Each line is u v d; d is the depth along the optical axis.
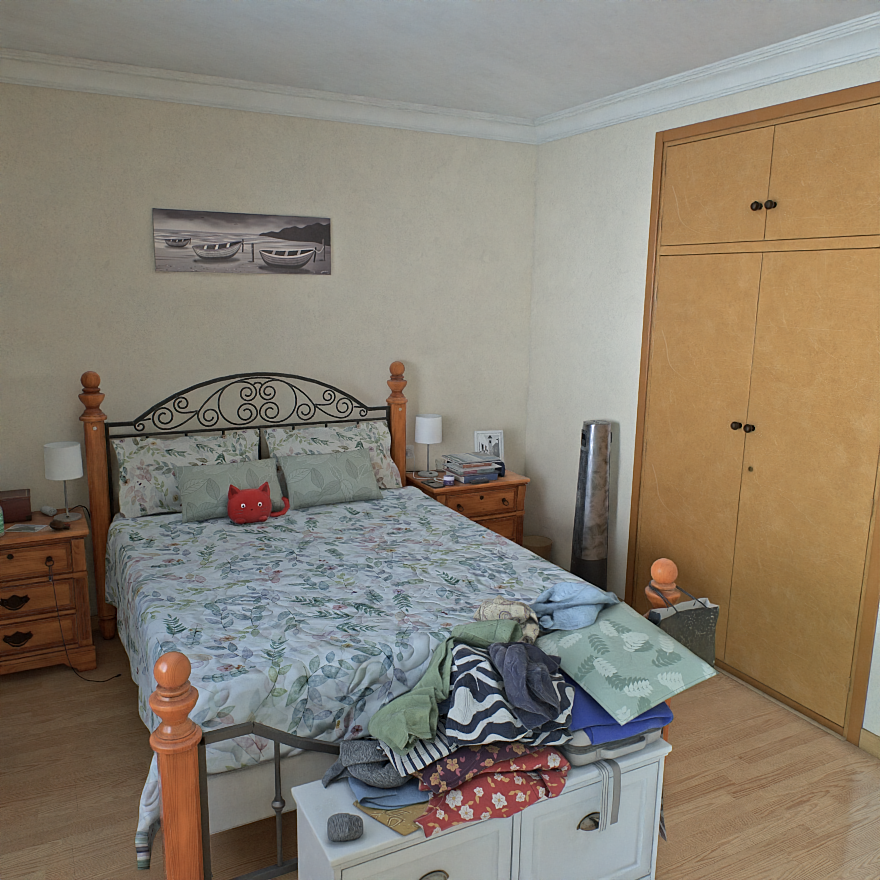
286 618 2.603
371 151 4.282
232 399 4.178
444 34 3.081
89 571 4.001
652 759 2.259
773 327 3.348
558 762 2.100
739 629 3.640
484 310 4.790
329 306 4.332
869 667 3.066
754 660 3.576
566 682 2.287
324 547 3.311
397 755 2.034
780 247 3.288
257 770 2.248
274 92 3.924
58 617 3.505
